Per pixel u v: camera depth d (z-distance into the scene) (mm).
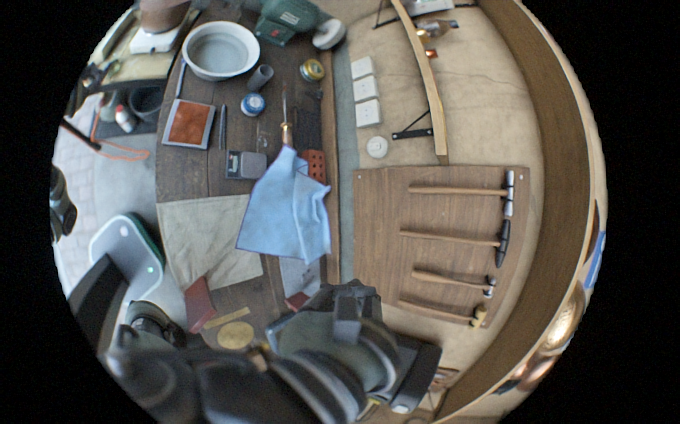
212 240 359
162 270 569
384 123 473
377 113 450
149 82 199
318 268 658
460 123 314
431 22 199
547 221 141
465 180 320
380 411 394
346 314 82
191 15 167
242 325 403
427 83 208
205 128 308
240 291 414
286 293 538
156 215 701
